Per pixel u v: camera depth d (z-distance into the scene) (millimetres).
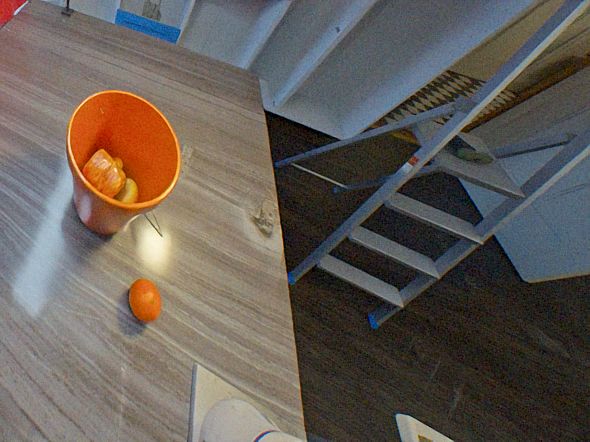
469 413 964
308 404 1011
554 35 661
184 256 624
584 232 1118
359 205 1564
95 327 536
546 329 1127
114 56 1117
